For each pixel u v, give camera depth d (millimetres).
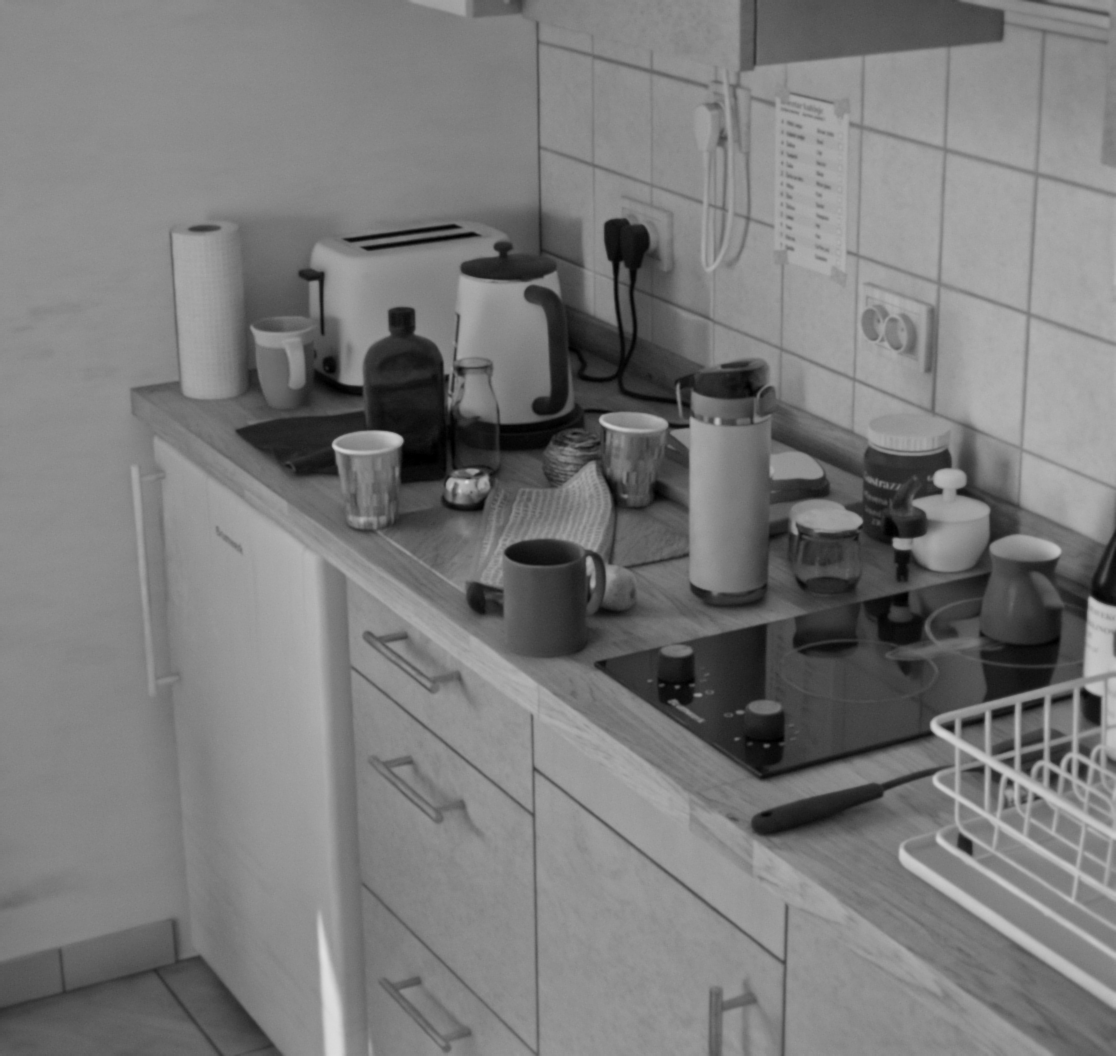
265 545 2918
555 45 3329
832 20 2380
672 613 2457
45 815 3370
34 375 3166
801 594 2502
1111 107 1892
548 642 2347
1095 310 2441
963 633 2383
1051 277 2492
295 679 2911
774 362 2984
